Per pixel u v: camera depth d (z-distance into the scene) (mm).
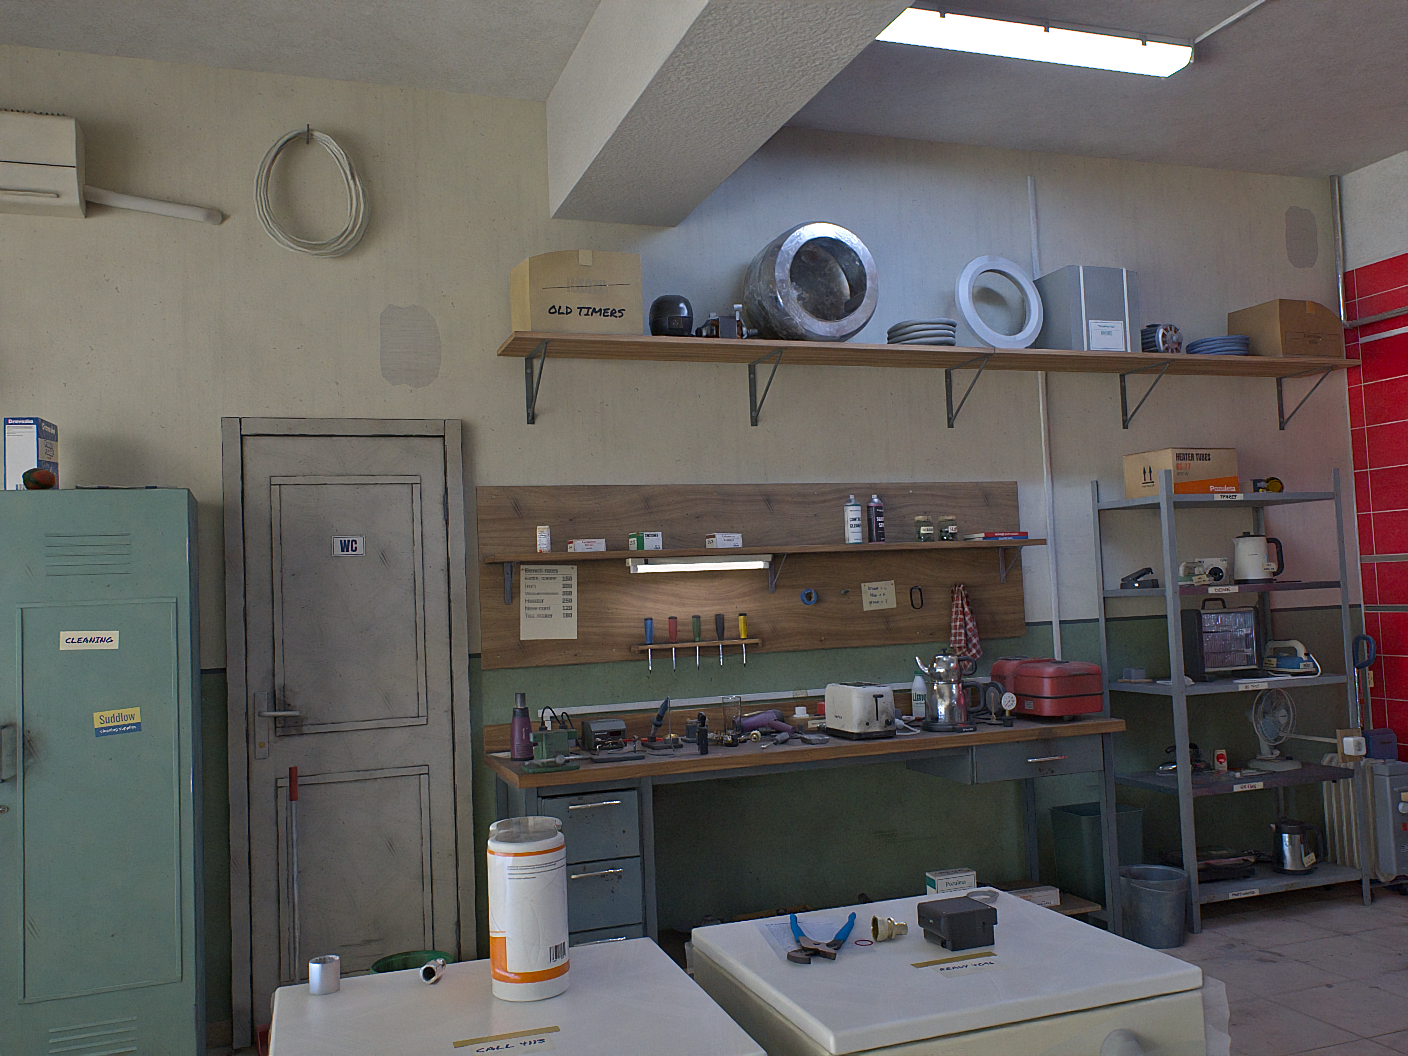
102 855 3469
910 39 3990
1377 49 4435
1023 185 5286
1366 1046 3600
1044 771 4436
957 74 4480
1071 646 5214
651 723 4524
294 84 4258
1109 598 5298
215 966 3987
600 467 4547
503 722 4360
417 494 4272
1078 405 5309
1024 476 5189
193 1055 3516
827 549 4591
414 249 4363
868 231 5007
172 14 3798
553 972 1758
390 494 4245
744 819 4651
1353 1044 3618
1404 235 5543
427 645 4255
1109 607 5295
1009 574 5103
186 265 4097
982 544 4826
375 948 4130
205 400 4089
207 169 4141
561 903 1780
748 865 4644
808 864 4729
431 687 4250
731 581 4671
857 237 4631
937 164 5142
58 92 3999
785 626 4736
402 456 4268
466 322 4409
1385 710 5686
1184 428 5499
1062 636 5202
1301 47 4386
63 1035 3408
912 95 4654
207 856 4000
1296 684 5029
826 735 4420
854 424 4926
